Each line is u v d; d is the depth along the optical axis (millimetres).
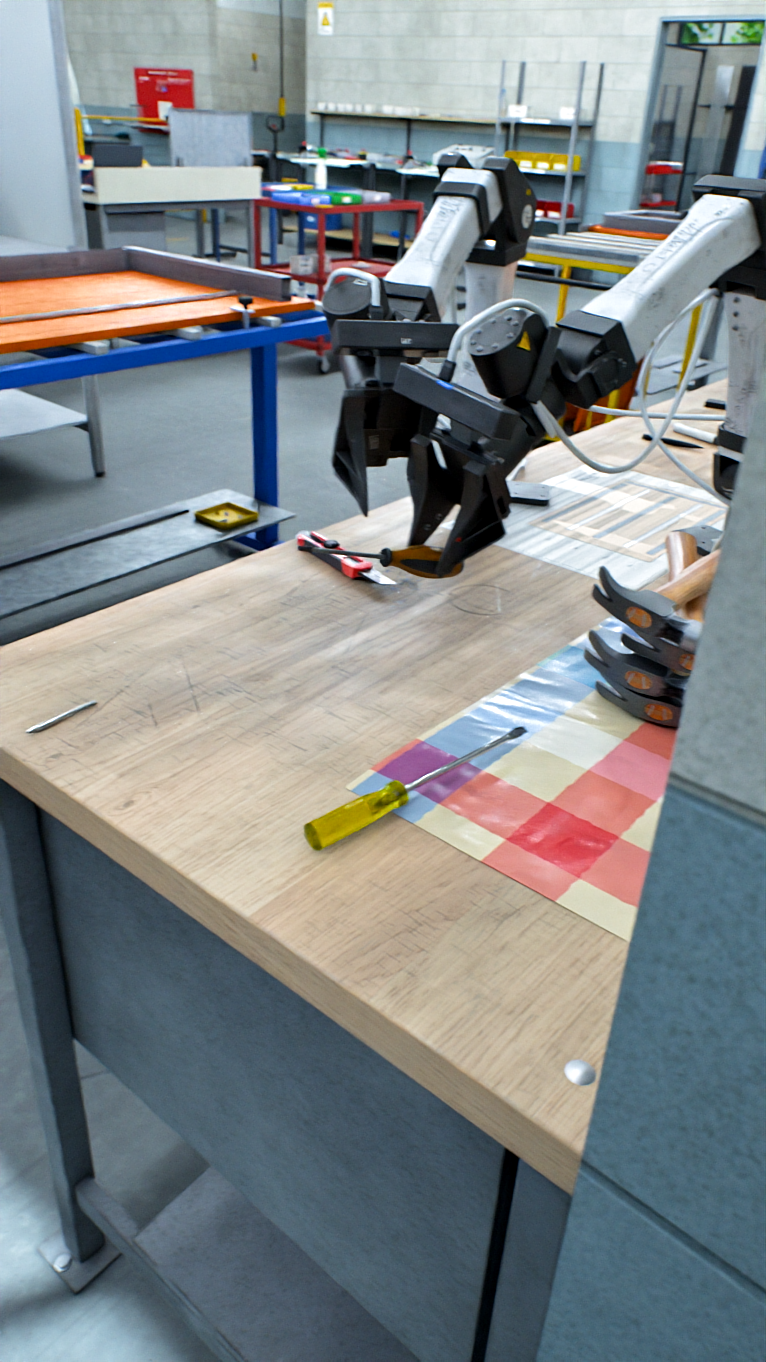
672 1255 403
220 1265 1175
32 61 3531
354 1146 832
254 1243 1199
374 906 693
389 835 761
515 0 9211
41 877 1038
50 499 3874
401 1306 880
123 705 906
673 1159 382
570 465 1600
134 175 5467
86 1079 1604
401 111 10232
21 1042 1660
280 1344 1105
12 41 3565
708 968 337
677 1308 413
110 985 1047
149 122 12730
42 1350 1262
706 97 13538
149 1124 1539
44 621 2980
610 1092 392
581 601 1149
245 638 1031
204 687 941
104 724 877
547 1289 648
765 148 8262
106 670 960
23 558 2805
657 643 893
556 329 922
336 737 876
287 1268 1176
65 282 2775
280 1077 874
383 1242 859
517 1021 611
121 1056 1099
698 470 1606
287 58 17043
